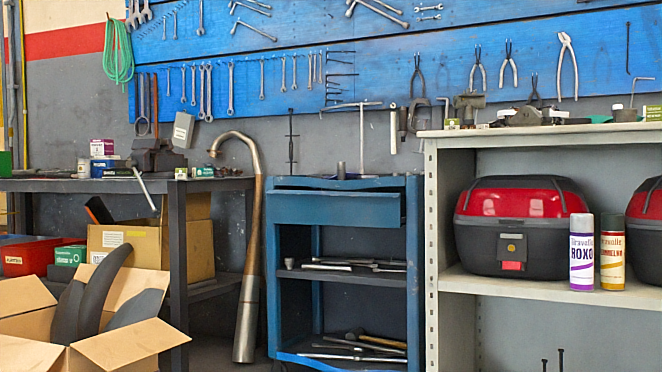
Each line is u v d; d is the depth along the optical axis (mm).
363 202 2100
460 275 1800
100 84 3318
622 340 2037
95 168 2717
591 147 2054
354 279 2177
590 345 2083
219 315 3004
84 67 3369
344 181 2174
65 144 3466
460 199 1804
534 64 2212
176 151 3089
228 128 2932
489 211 1717
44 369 1921
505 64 2250
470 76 2306
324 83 2616
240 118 2897
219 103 2881
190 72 2955
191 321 3088
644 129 1455
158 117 3062
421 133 1708
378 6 2485
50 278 2751
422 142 2386
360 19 2525
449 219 1948
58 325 2441
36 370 1930
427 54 2397
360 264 2398
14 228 3583
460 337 2075
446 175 1915
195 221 2836
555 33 2176
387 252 2531
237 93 2831
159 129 3136
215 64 2883
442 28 2382
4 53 3671
